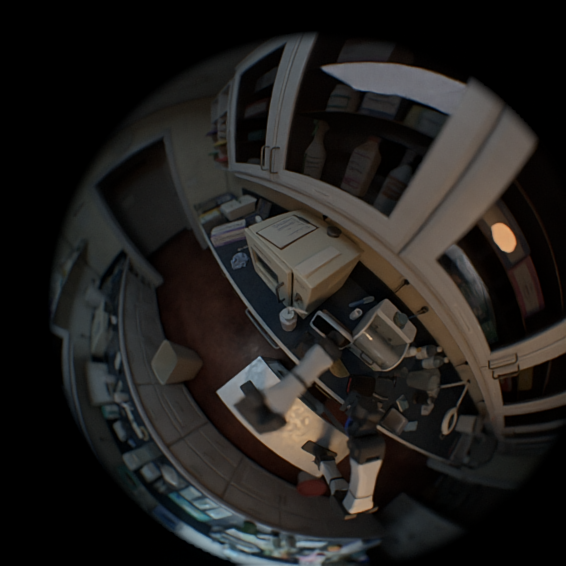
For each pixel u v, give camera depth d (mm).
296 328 661
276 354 1338
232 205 833
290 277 440
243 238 831
